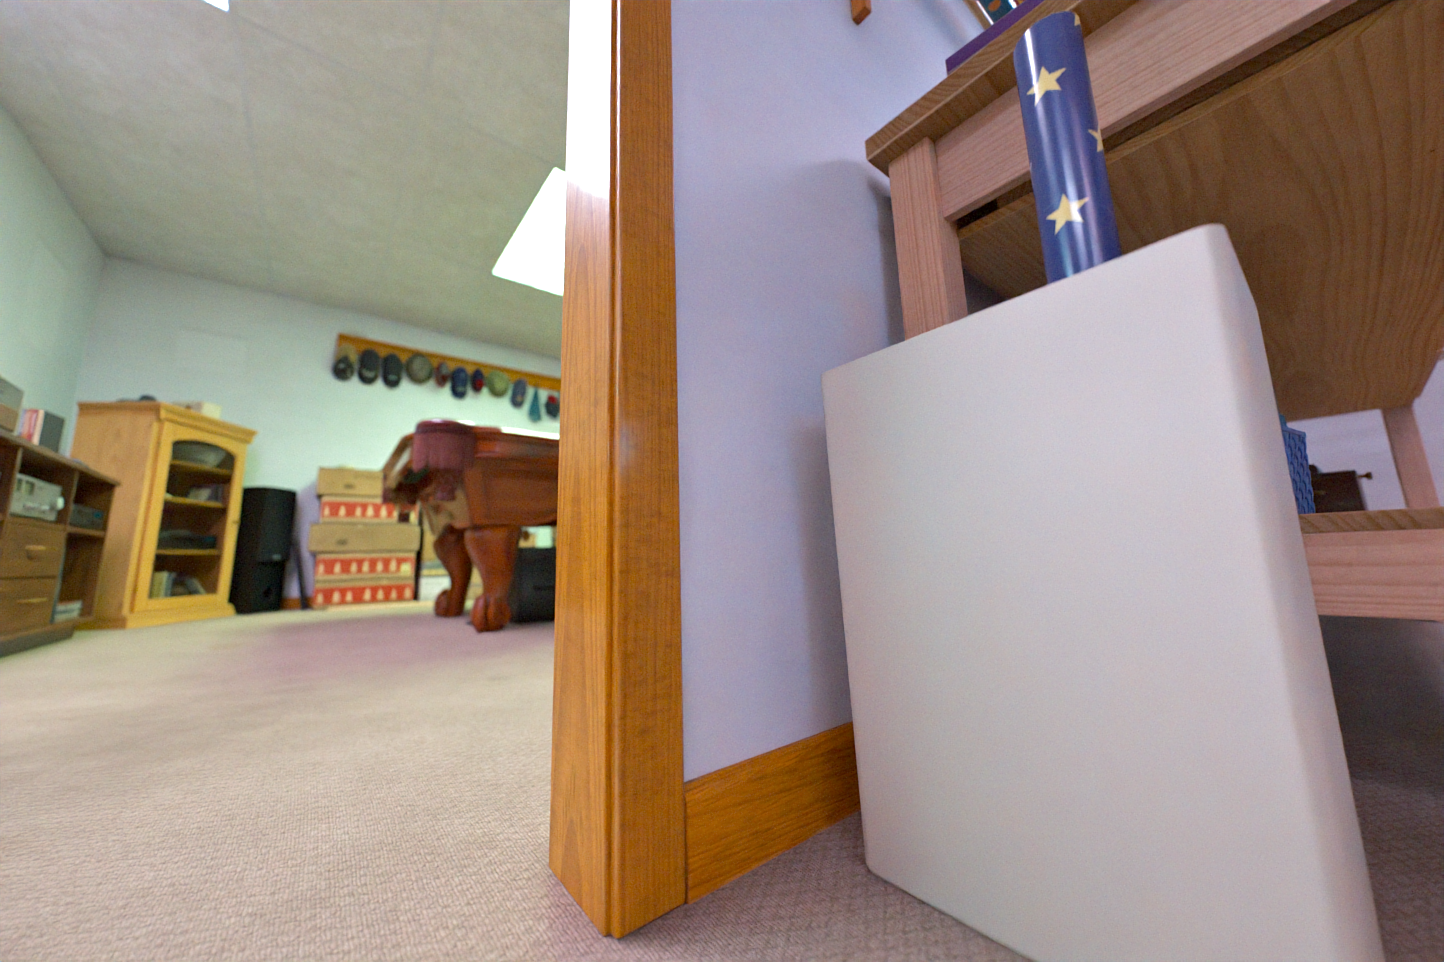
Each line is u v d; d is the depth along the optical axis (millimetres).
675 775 412
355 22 1893
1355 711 811
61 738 857
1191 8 508
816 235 678
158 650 1805
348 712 964
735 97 614
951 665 388
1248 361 279
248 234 3069
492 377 4550
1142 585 302
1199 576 283
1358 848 301
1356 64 476
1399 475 1702
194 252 3227
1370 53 466
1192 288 293
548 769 672
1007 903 348
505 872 451
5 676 1409
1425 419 2362
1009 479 364
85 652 1807
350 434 3893
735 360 546
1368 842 459
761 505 538
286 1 1817
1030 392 357
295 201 2805
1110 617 313
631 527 421
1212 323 285
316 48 1984
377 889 432
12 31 1891
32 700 1127
